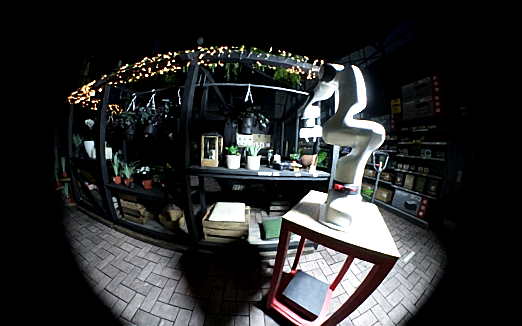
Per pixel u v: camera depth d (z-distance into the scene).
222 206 1.196
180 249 0.841
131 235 0.759
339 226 0.293
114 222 0.747
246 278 0.730
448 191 0.654
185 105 0.732
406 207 1.276
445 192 0.705
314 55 3.995
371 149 0.304
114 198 0.880
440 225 0.680
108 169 1.565
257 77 8.127
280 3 1.228
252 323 0.374
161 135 6.317
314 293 0.447
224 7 1.654
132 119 0.790
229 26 2.519
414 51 0.870
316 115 0.780
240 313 0.435
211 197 2.317
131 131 0.851
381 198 1.908
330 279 0.672
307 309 0.355
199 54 0.677
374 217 0.322
